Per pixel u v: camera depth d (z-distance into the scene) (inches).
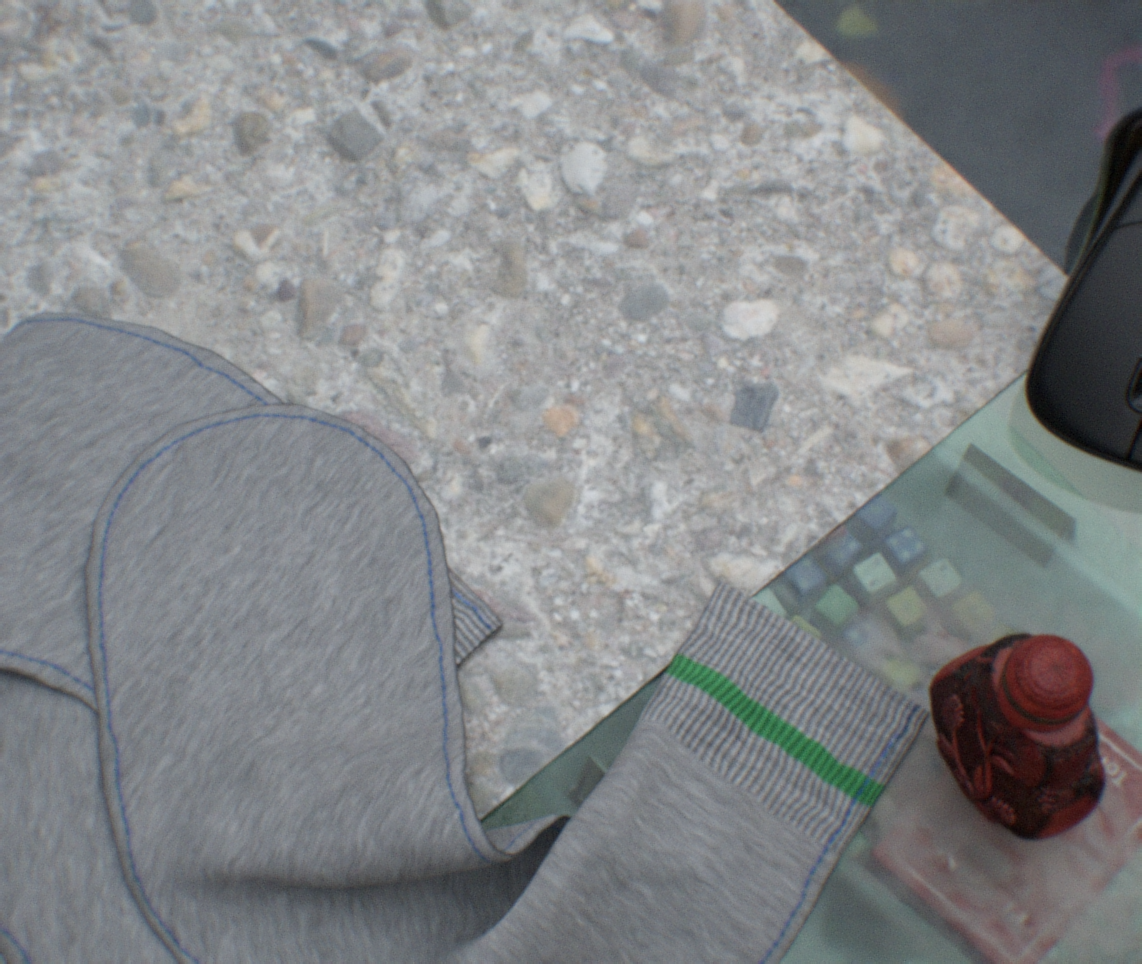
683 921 22.81
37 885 22.86
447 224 25.89
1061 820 22.16
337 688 23.66
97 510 24.36
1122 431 24.18
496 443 24.88
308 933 22.73
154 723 23.40
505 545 24.44
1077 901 23.03
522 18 26.90
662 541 24.44
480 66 26.66
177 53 26.76
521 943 22.05
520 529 24.51
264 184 26.10
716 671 23.58
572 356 25.26
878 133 26.28
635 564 24.35
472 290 25.57
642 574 24.30
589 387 25.12
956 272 25.61
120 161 26.22
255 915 22.80
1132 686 23.87
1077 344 24.24
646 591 24.23
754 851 23.06
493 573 24.32
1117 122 25.28
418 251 25.76
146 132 26.36
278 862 22.36
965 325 25.36
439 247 25.78
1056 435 24.47
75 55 26.76
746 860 23.01
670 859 22.80
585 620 24.12
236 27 26.88
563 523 24.53
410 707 23.51
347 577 24.09
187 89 26.57
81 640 23.75
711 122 26.35
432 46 26.76
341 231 25.86
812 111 26.40
